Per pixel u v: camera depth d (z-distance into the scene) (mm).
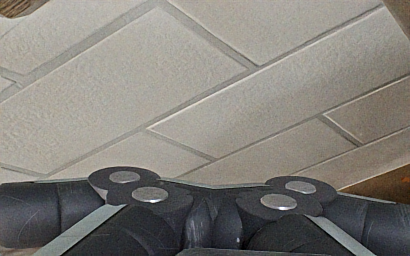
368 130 982
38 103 694
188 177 1011
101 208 102
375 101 882
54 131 764
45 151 811
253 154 976
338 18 656
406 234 108
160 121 800
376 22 682
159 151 888
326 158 1064
